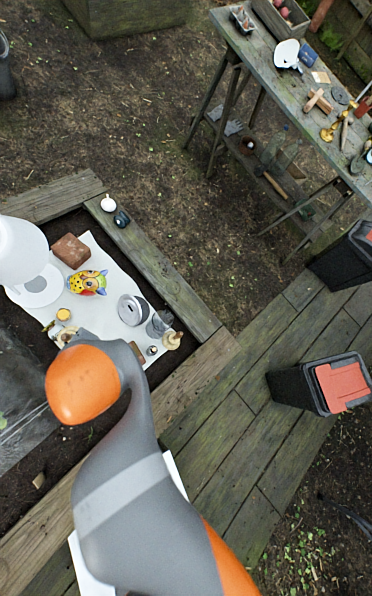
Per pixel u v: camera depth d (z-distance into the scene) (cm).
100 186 107.6
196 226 194.6
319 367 128.9
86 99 198.0
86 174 107.3
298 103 142.6
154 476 34.3
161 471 35.7
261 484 151.8
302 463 163.2
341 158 139.8
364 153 141.8
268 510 149.0
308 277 213.8
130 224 106.7
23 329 89.3
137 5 220.7
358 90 328.2
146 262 103.6
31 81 187.6
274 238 215.0
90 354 42.0
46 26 205.9
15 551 68.4
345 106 155.5
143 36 238.1
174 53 244.3
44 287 93.5
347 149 143.8
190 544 31.1
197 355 98.1
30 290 91.9
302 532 151.0
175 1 239.7
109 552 29.7
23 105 180.1
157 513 31.6
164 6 236.0
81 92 198.3
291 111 138.7
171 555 30.1
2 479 76.7
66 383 37.8
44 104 184.9
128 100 210.5
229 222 205.3
